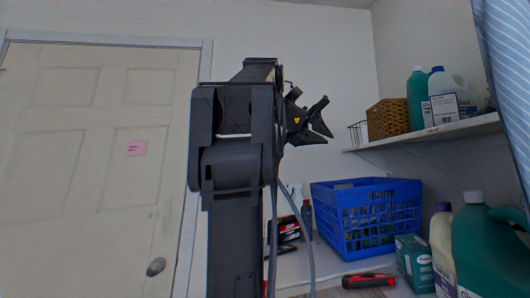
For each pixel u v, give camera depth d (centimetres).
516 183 84.6
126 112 148.9
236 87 31.8
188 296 134.1
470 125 61.0
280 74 53.8
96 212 134.3
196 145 29.3
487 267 46.1
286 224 132.0
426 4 136.4
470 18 105.6
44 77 144.5
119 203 137.4
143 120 150.0
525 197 24.8
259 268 31.4
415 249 78.3
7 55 143.2
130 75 155.3
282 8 194.3
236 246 29.8
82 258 128.4
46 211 130.0
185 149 151.4
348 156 176.1
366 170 176.7
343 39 201.0
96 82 150.0
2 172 130.4
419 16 142.8
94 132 142.7
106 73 151.9
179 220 141.4
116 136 145.3
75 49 151.4
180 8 173.8
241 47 177.4
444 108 81.8
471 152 103.8
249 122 32.8
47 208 130.4
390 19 178.3
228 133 32.6
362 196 105.7
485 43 29.8
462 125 63.5
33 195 130.5
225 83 32.5
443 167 120.5
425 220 133.7
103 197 136.8
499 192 90.8
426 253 76.3
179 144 151.3
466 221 52.4
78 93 146.0
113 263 130.5
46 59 146.7
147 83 156.0
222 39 175.5
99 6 161.1
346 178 171.6
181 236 138.6
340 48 198.0
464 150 107.6
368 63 200.9
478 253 48.3
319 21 199.8
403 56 159.6
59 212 131.4
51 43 149.6
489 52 28.2
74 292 125.0
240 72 42.5
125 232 134.6
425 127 98.6
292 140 62.0
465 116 88.3
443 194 120.1
